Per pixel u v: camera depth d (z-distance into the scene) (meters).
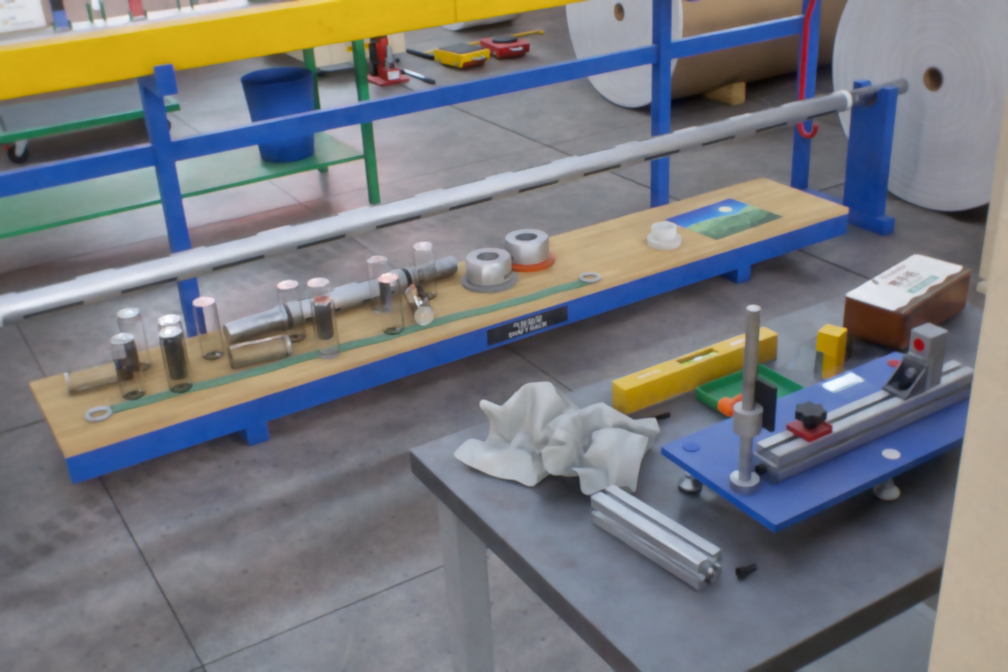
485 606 1.697
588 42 6.192
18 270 4.415
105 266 4.409
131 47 2.932
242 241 3.051
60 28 4.502
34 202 4.459
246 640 2.446
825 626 1.240
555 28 8.014
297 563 2.678
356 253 4.405
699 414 1.654
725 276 4.020
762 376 1.740
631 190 4.902
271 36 3.117
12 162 5.720
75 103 6.039
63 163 3.067
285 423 3.265
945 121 4.340
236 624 2.495
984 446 0.720
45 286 2.827
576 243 3.965
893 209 4.551
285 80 4.871
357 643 2.421
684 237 3.967
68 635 2.489
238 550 2.735
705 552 1.307
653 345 3.591
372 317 3.502
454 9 3.385
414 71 7.057
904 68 4.436
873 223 4.328
